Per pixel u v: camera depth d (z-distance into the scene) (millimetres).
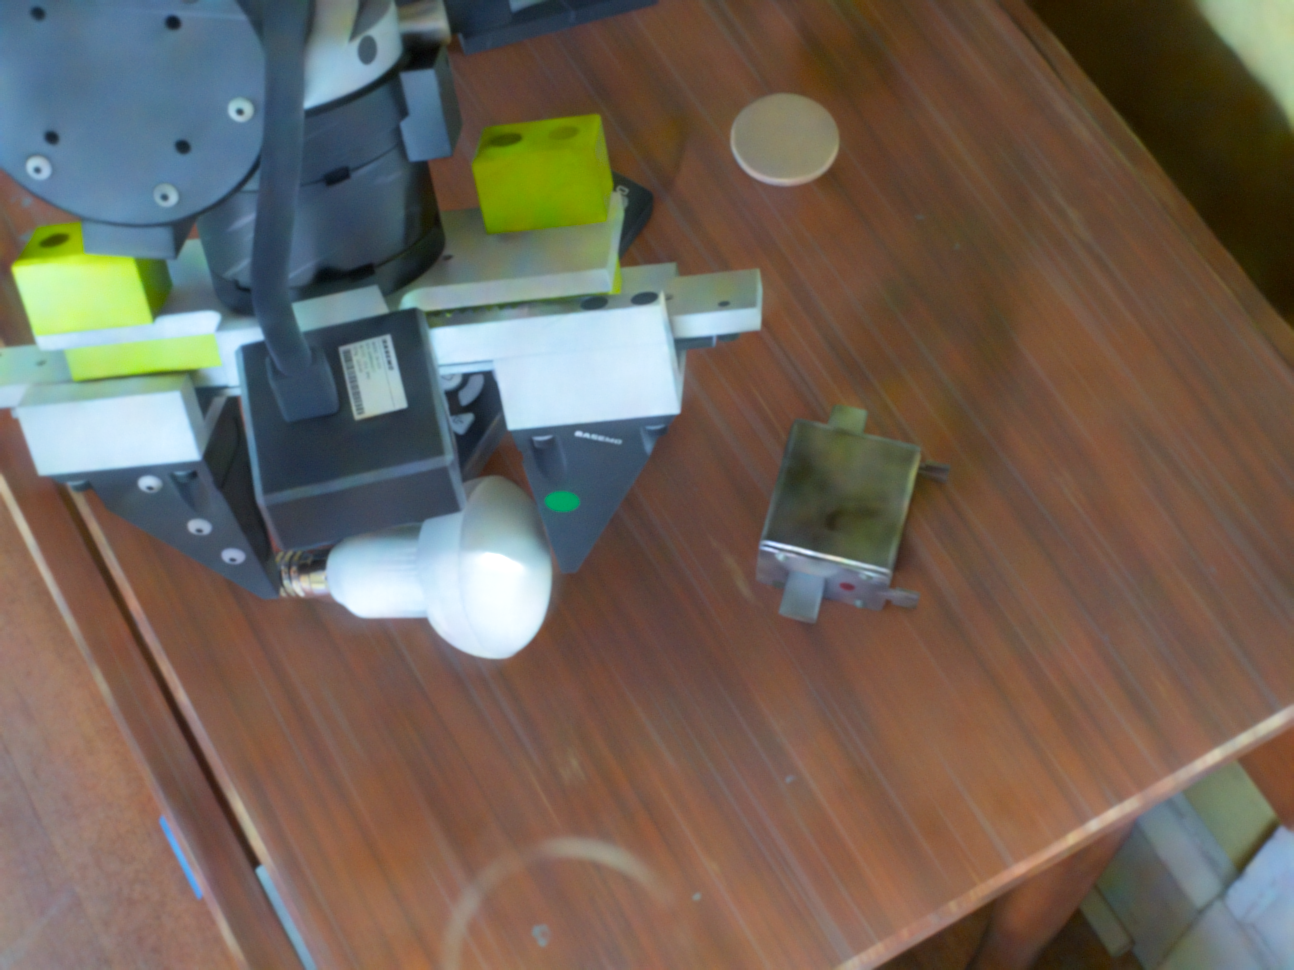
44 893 1507
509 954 733
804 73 883
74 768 1544
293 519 489
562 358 548
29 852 1519
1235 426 814
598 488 582
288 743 765
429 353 498
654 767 760
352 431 488
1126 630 780
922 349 829
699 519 800
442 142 532
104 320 547
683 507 802
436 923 738
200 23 417
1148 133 1012
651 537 797
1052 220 853
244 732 767
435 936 736
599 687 773
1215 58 934
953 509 801
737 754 762
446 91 533
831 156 841
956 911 742
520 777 759
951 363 826
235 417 603
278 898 762
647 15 896
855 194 859
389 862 747
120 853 1518
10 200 861
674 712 769
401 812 754
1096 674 773
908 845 748
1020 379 823
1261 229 964
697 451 812
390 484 486
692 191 860
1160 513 799
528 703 771
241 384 498
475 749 764
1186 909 1357
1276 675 773
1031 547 794
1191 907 1348
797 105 851
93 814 1530
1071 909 1205
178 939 1492
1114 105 1028
